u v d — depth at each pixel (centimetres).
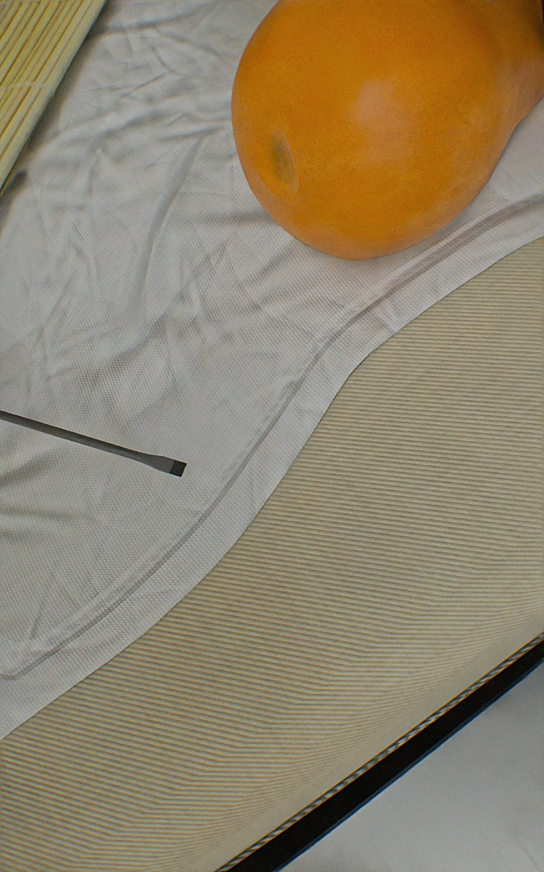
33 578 18.1
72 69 26.7
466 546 16.1
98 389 20.1
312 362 18.7
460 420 17.4
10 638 17.6
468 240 19.3
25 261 23.0
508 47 15.9
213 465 18.3
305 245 20.4
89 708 16.5
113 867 15.1
